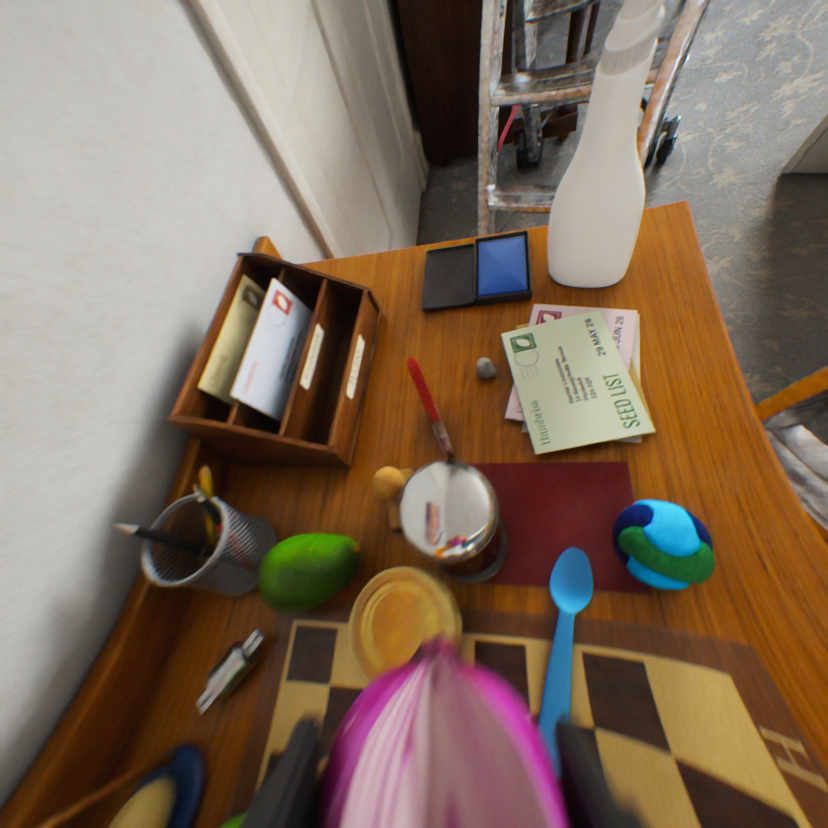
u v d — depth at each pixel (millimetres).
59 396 390
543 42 2182
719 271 1358
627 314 506
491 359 534
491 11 1081
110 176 456
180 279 525
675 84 1372
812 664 350
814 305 1242
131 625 425
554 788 128
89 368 414
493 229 1443
